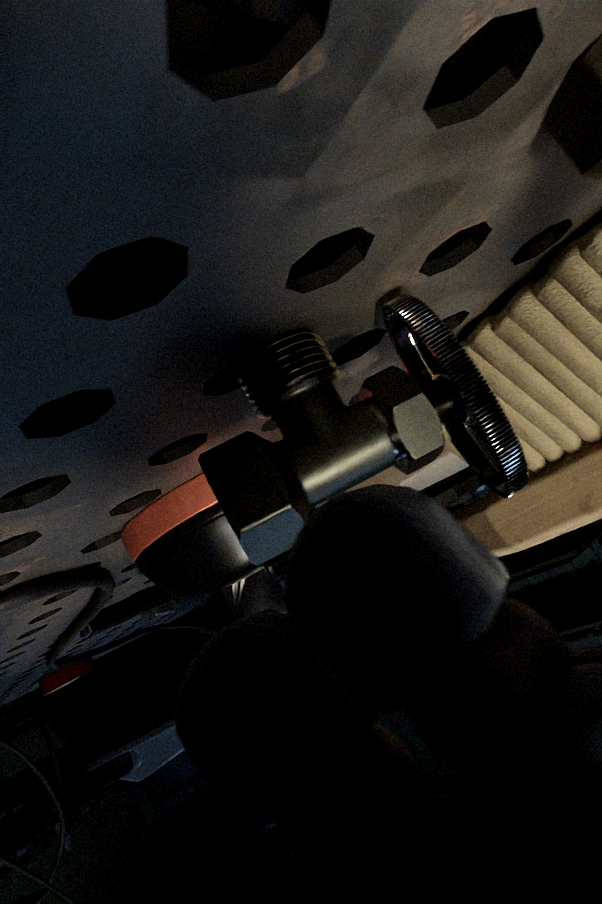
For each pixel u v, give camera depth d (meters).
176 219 0.081
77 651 0.628
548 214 0.149
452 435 0.151
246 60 0.087
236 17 0.091
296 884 5.513
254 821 0.056
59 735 5.606
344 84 0.073
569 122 0.099
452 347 0.131
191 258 0.091
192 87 0.063
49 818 0.758
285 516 0.123
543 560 2.691
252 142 0.075
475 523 0.246
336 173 0.089
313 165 0.085
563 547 2.713
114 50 0.055
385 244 0.119
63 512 0.173
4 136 0.057
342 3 0.062
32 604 0.275
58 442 0.127
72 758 5.600
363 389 0.137
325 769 0.054
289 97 0.071
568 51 0.090
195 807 5.956
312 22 0.065
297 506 0.125
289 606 0.054
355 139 0.084
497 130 0.101
